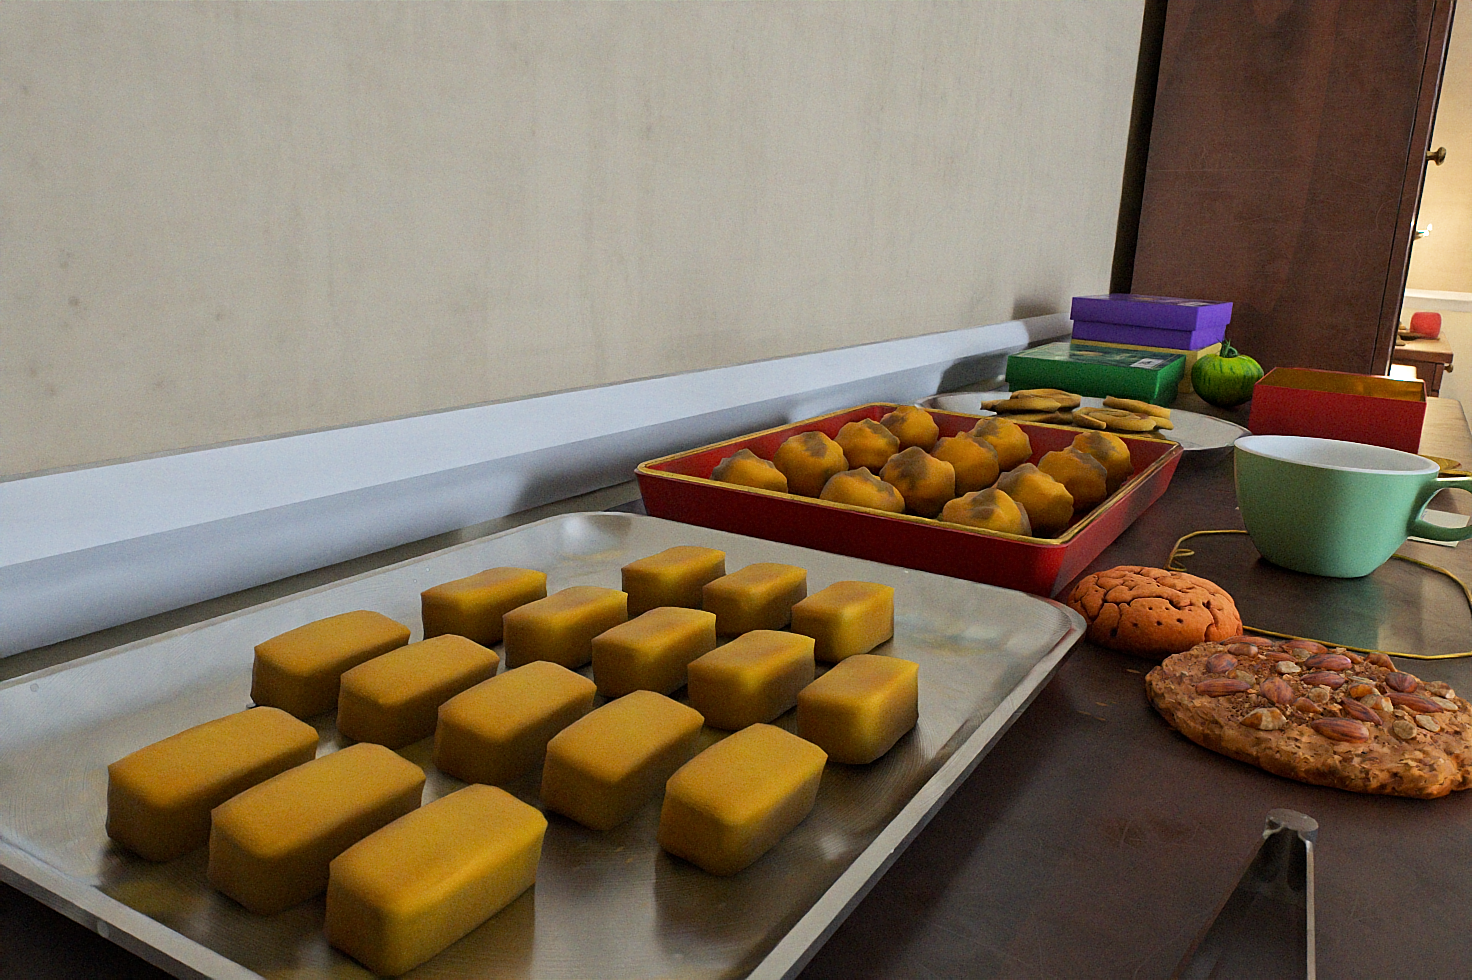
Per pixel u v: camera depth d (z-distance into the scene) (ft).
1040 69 4.433
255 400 1.588
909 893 0.955
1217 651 1.400
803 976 0.842
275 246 1.577
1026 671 1.398
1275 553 1.977
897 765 1.160
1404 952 0.912
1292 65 5.433
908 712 1.229
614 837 0.997
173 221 1.442
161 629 1.517
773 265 2.820
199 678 1.241
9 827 0.960
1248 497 1.981
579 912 0.887
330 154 1.633
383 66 1.690
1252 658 1.363
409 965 0.809
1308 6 5.363
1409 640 1.658
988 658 1.467
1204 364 3.961
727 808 0.938
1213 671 1.325
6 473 1.314
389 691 1.122
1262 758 1.207
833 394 3.097
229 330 1.536
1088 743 1.259
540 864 0.949
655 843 0.991
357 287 1.712
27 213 1.290
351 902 0.806
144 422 1.451
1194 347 4.304
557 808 1.021
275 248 1.578
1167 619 1.507
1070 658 1.512
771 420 2.854
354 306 1.712
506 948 0.839
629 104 2.217
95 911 0.763
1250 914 0.952
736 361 2.735
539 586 1.489
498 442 1.931
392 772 0.958
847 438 2.389
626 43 2.180
